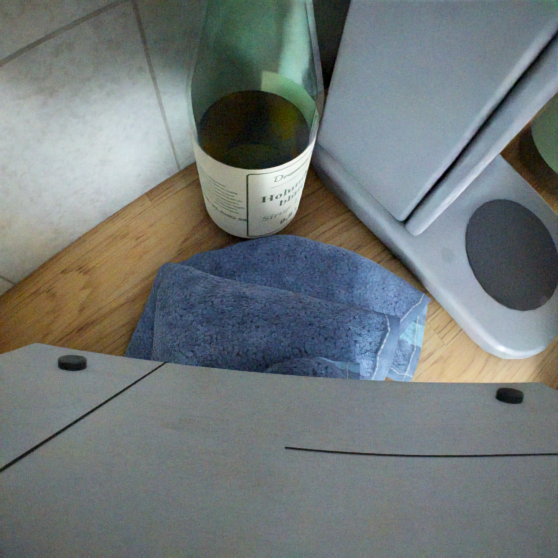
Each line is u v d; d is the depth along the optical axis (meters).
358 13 0.163
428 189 0.216
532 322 0.246
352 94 0.209
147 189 0.275
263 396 0.068
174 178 0.283
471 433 0.054
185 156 0.273
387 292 0.242
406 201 0.237
